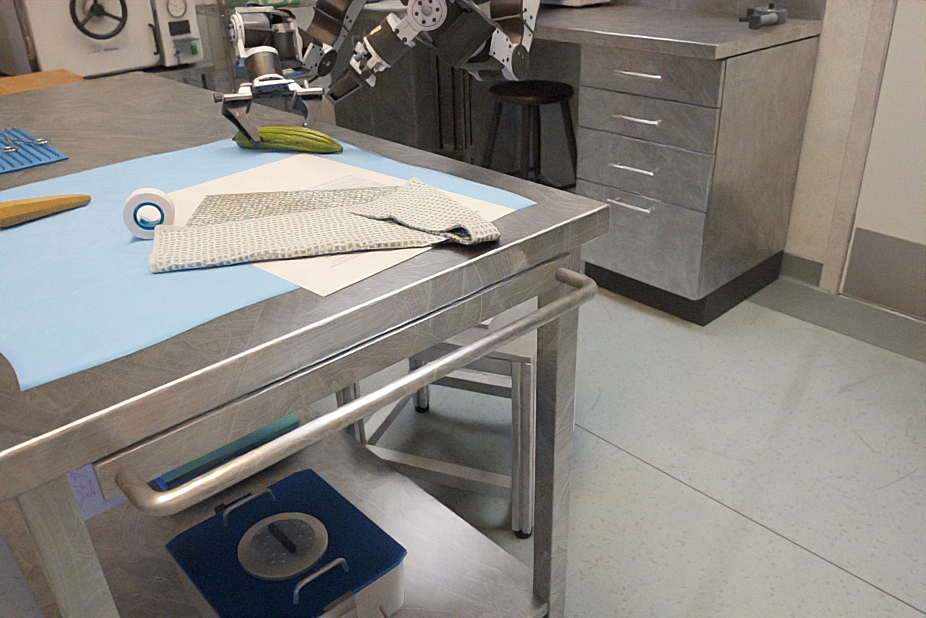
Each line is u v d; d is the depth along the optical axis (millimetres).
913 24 2180
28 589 1569
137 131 1350
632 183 2399
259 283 764
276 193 1000
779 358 2287
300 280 765
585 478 1837
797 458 1872
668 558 1600
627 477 1835
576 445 1951
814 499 1740
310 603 1099
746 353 2319
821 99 2455
